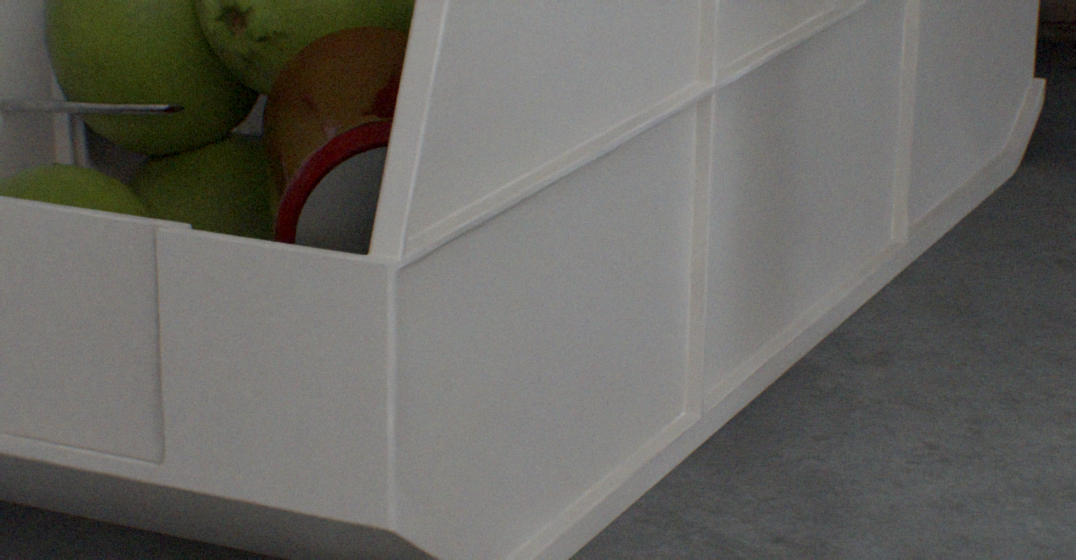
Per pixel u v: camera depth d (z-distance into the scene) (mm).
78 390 555
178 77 698
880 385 730
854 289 787
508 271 570
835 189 772
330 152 564
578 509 620
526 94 565
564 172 578
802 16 722
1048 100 1053
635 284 639
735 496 651
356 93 593
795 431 695
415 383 536
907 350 758
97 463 555
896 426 699
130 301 543
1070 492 655
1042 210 899
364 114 576
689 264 670
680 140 652
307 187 565
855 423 701
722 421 697
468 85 538
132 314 544
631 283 636
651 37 625
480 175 550
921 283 820
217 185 715
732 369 712
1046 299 805
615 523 635
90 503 607
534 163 574
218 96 708
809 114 740
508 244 568
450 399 553
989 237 868
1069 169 951
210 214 713
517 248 572
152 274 539
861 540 626
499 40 549
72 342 553
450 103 532
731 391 700
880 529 632
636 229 634
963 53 876
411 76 515
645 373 654
